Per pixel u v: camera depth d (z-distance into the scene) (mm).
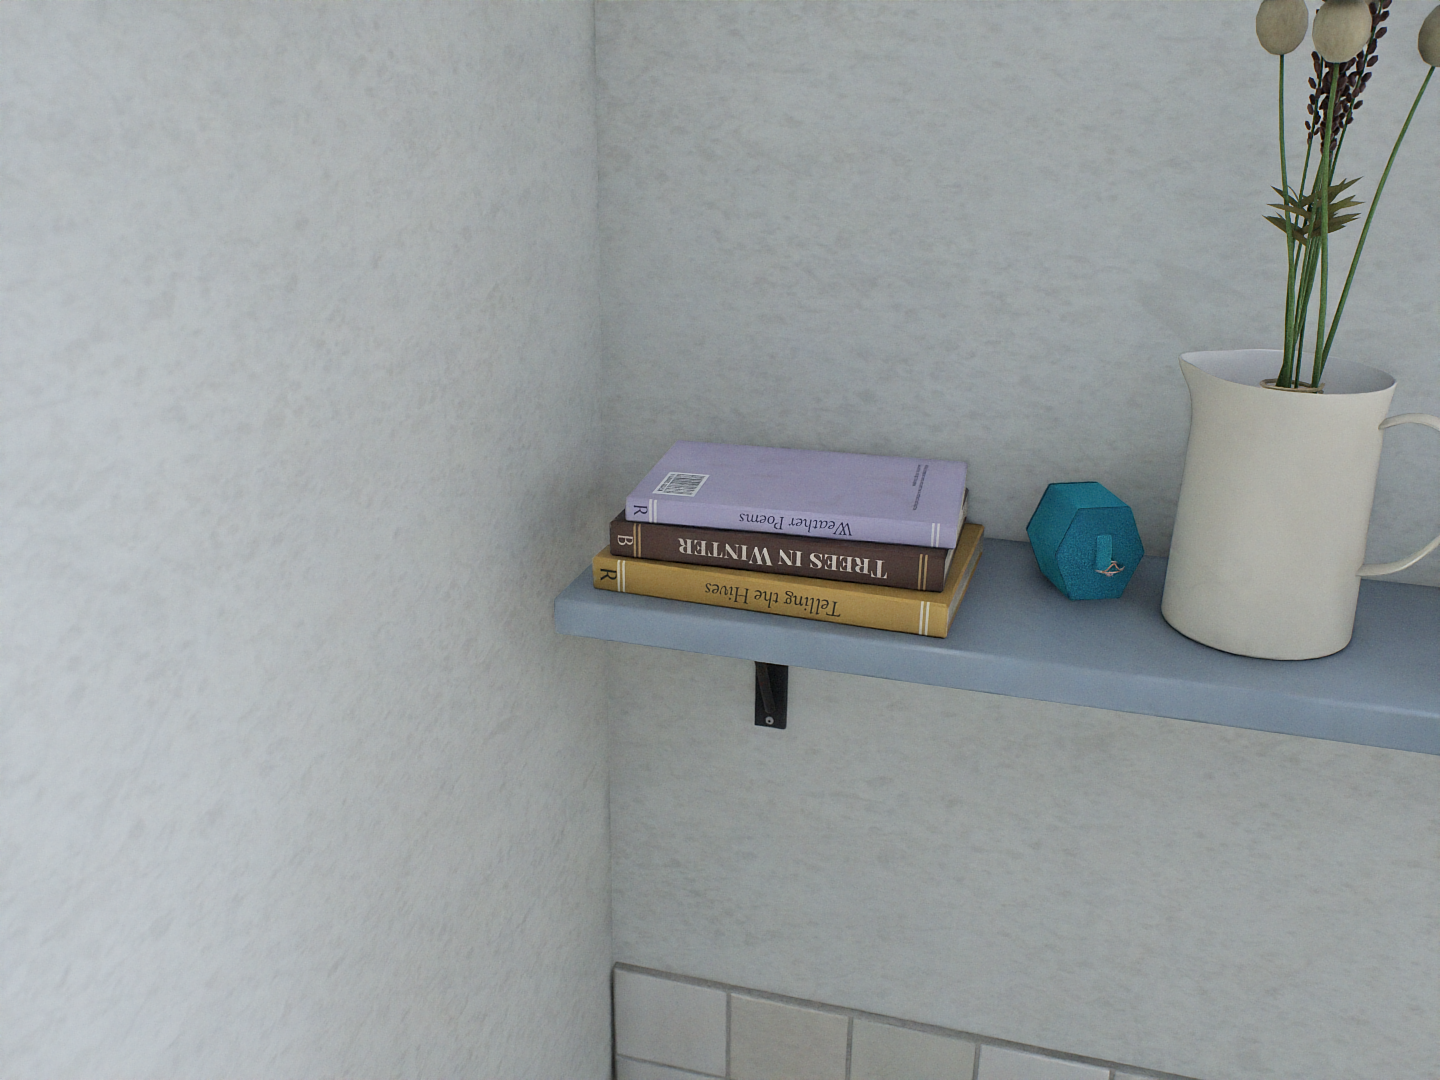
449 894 816
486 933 876
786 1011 1093
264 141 563
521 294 821
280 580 609
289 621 620
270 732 615
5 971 474
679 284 927
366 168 640
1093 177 831
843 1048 1089
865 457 891
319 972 680
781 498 813
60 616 481
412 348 701
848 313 901
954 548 836
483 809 850
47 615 475
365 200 643
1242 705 718
